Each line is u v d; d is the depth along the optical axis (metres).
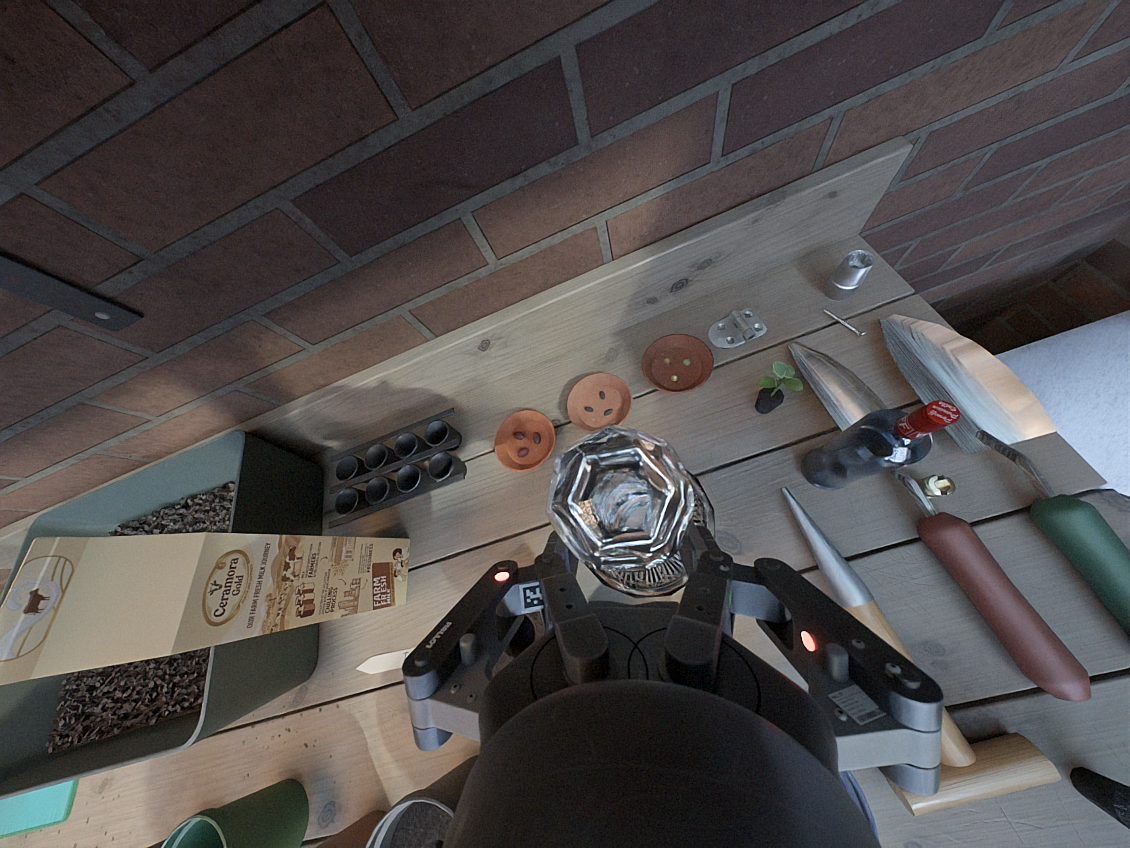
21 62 0.163
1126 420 0.579
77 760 0.345
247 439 0.392
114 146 0.195
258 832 0.299
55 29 0.157
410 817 0.257
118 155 0.198
